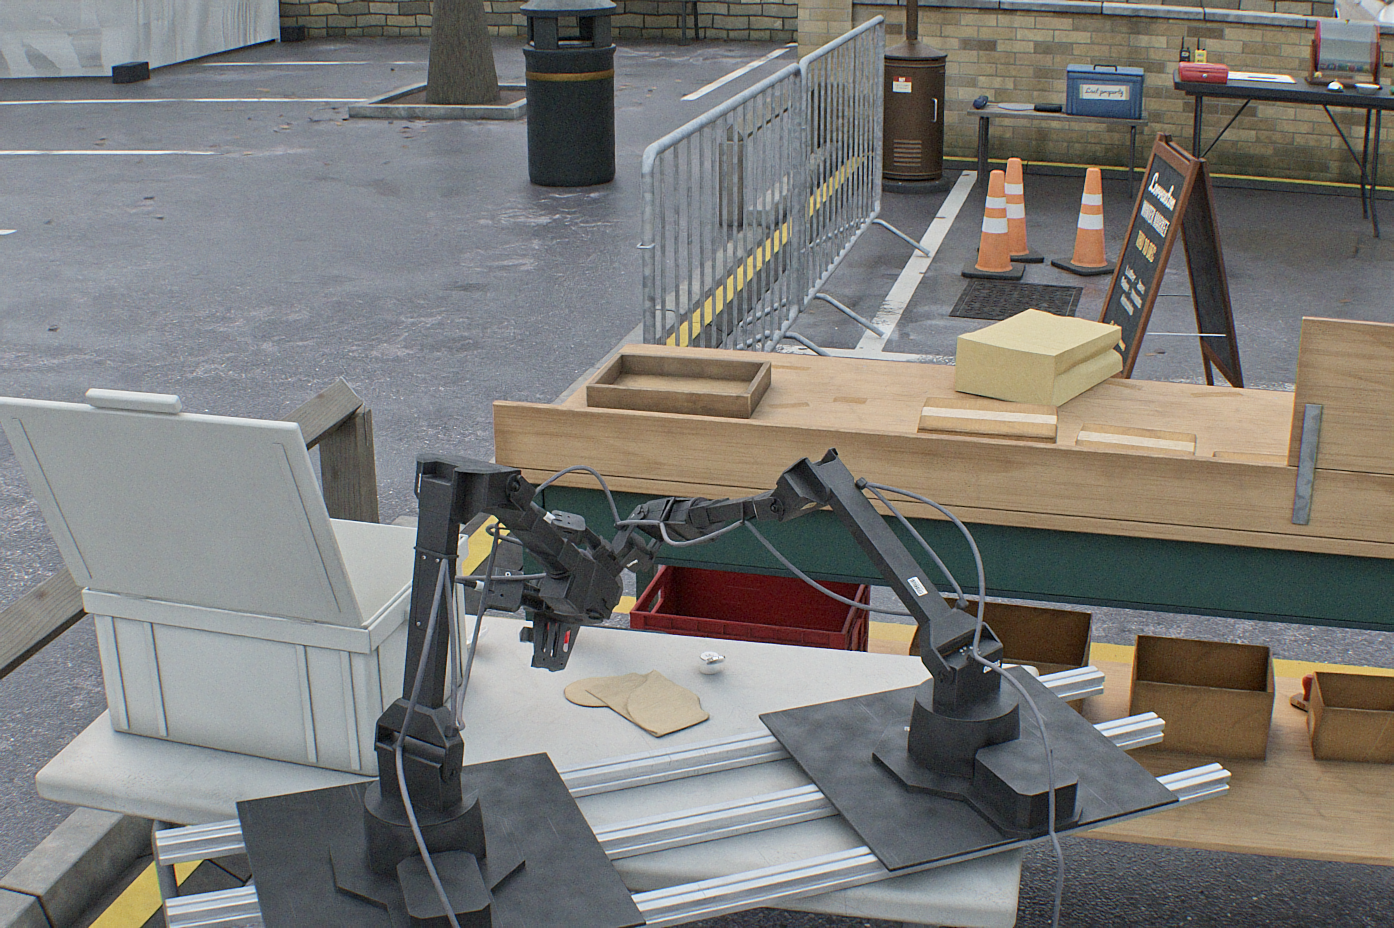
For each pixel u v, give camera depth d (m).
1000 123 10.132
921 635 2.012
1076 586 2.681
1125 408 3.104
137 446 1.875
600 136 9.537
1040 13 9.845
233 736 2.121
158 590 2.049
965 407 2.794
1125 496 2.574
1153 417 3.055
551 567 1.948
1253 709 2.992
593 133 9.503
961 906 1.826
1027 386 3.105
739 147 8.414
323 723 2.072
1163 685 3.021
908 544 2.732
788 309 6.174
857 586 3.335
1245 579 2.602
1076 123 10.010
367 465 4.506
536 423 2.792
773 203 5.773
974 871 1.876
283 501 1.871
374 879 1.790
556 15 9.217
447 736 1.765
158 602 2.077
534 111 9.508
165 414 1.831
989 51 10.002
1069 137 10.050
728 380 3.252
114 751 2.132
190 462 1.869
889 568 2.039
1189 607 2.644
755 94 5.321
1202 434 2.965
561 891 1.788
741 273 7.412
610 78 9.516
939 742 1.984
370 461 4.521
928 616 2.011
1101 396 3.172
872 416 3.067
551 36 9.290
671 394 3.073
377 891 1.769
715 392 3.057
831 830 1.964
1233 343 5.339
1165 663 3.216
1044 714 2.143
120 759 2.113
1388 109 8.238
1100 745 2.064
